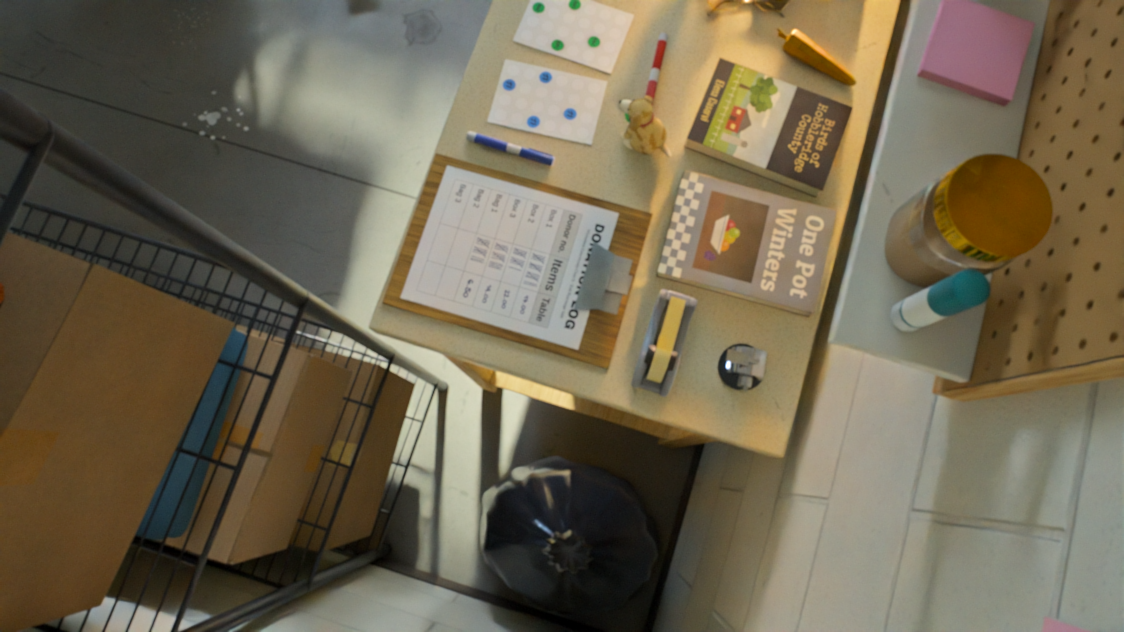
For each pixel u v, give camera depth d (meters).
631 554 1.455
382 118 2.009
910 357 0.557
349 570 1.453
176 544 1.031
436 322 0.982
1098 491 0.414
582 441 1.841
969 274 0.470
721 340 0.979
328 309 0.941
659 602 1.672
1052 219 0.511
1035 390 0.500
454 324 0.982
